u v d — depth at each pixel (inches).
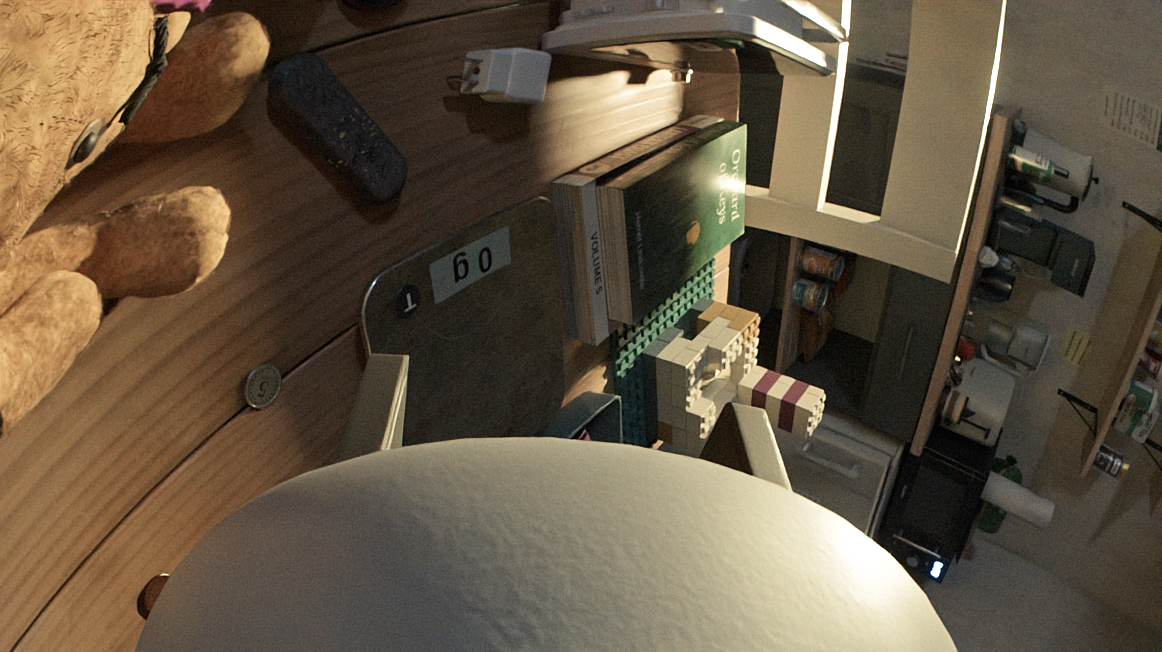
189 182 6.74
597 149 14.60
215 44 4.40
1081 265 49.04
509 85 10.13
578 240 15.21
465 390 14.59
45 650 8.12
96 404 7.41
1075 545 88.02
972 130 16.51
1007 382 69.09
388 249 11.25
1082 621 89.23
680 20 9.00
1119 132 43.36
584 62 12.14
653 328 21.48
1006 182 52.97
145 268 5.84
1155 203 47.01
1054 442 79.03
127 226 5.38
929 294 57.06
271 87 6.59
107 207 5.73
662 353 21.68
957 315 56.45
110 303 6.75
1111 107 41.57
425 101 9.58
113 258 5.47
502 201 13.09
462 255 12.20
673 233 16.76
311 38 6.65
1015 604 90.68
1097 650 86.39
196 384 9.07
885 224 20.99
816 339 74.31
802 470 79.92
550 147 13.22
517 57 9.74
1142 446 70.43
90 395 7.23
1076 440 76.61
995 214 50.69
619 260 15.86
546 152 13.23
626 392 22.29
